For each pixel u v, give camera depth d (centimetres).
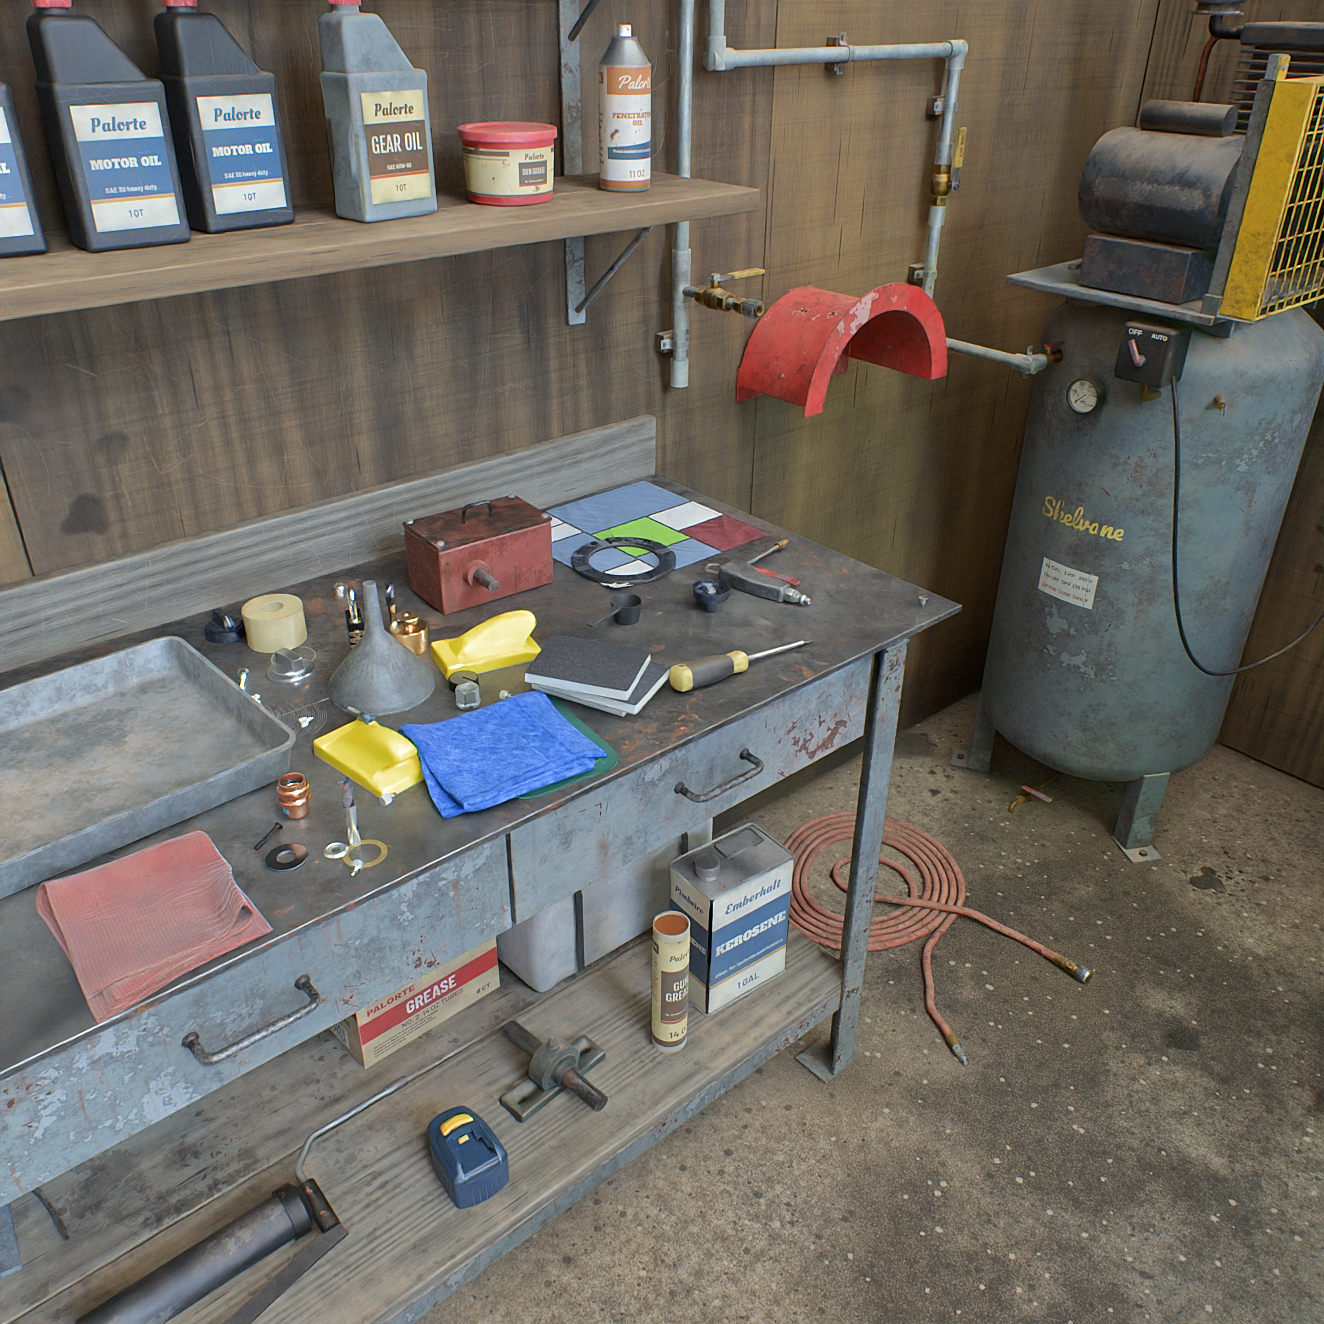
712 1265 172.0
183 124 121.3
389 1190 157.4
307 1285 145.9
